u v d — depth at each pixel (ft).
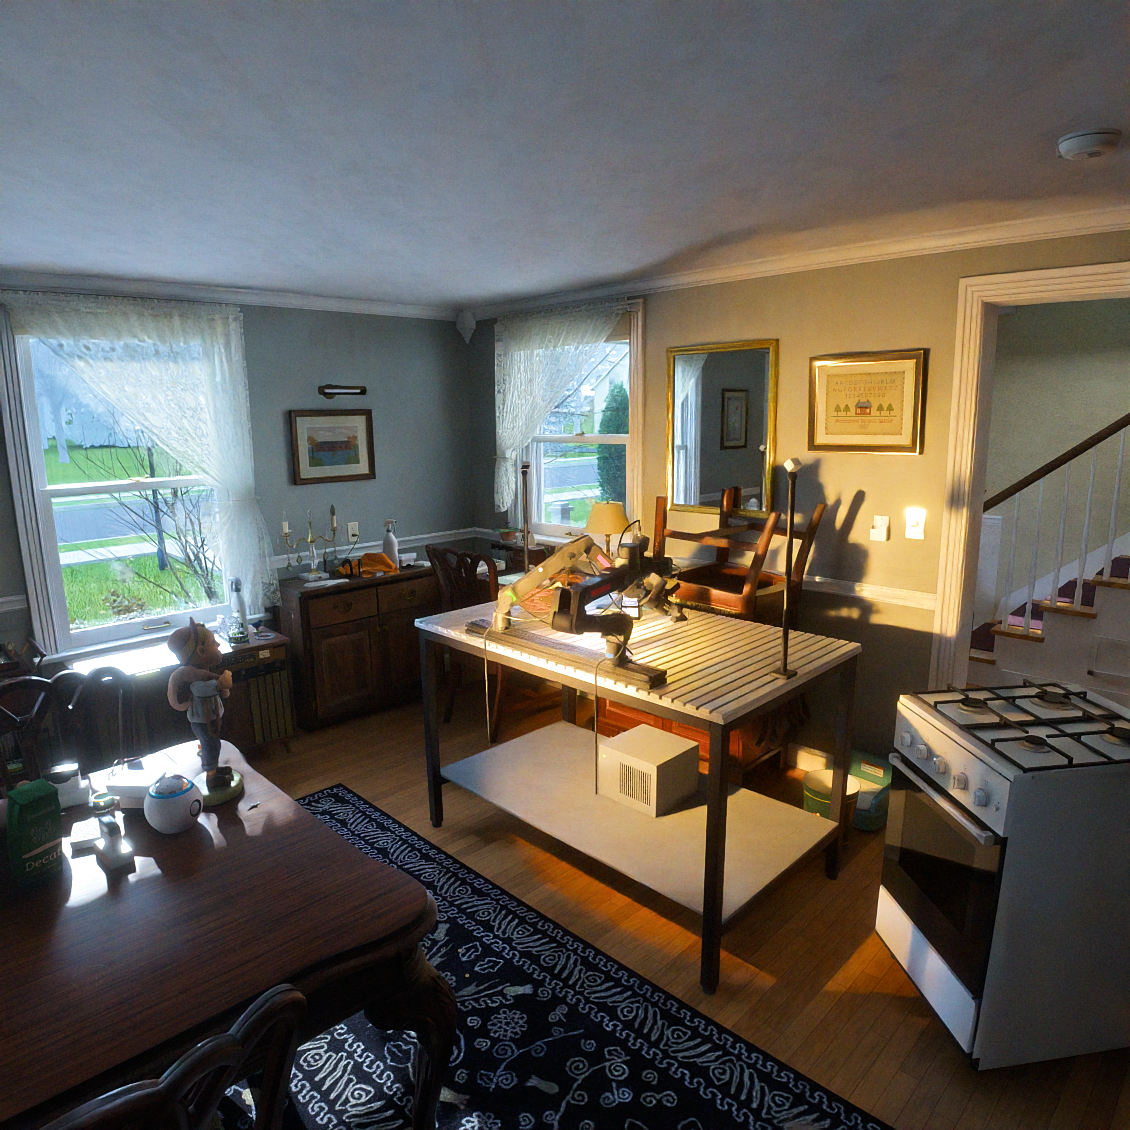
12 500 10.390
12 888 4.535
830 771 9.697
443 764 11.952
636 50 4.382
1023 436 16.393
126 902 4.428
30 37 3.880
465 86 4.848
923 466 9.628
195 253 9.405
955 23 3.986
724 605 10.106
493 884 8.786
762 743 10.150
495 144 5.944
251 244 9.063
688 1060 6.239
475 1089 5.988
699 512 12.123
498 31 4.129
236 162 6.134
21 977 3.768
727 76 4.738
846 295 9.978
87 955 3.956
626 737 9.422
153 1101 2.313
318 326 13.320
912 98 5.029
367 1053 6.352
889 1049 6.276
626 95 5.036
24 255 8.974
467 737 12.962
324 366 13.509
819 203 7.715
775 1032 6.526
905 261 9.366
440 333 15.164
